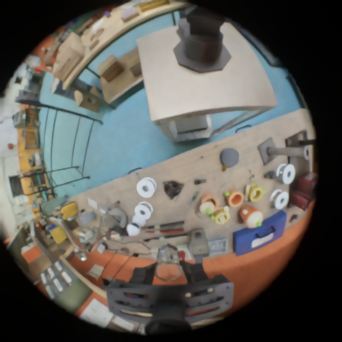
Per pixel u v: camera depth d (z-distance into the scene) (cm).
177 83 24.0
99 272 41.4
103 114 142.2
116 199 44.3
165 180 34.3
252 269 16.4
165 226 36.2
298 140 12.5
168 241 38.9
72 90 104.7
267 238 19.0
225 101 20.6
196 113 26.3
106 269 44.1
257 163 22.4
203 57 17.0
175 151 115.4
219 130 62.1
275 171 19.7
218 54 15.4
